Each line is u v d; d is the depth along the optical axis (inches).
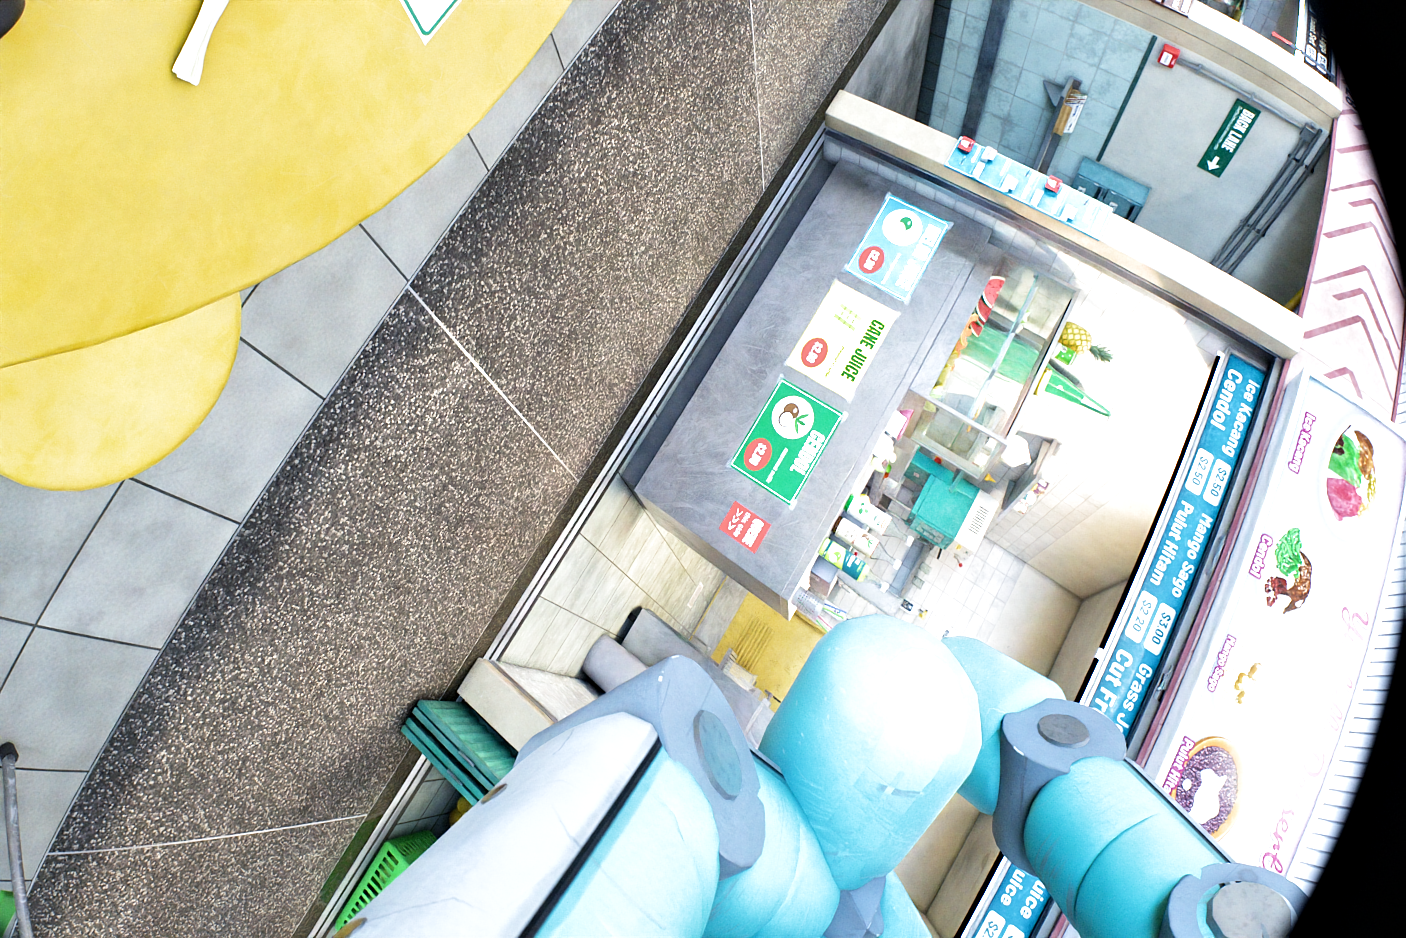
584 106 68.02
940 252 119.73
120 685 51.27
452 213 59.98
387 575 76.40
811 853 2.69
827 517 109.88
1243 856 72.06
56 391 23.04
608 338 94.34
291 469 57.67
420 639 88.86
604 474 114.33
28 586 41.22
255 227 15.11
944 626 225.12
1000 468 186.35
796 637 238.57
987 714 3.66
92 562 44.93
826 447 113.44
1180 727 79.31
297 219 15.95
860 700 2.68
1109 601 191.68
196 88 12.58
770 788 2.63
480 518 87.72
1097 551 185.61
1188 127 131.13
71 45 10.29
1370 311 92.52
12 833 38.93
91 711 49.67
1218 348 103.54
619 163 77.63
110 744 52.60
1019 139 164.76
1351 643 75.17
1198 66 119.59
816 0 99.71
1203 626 86.82
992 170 111.96
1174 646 88.03
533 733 100.43
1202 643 84.43
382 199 17.79
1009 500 180.98
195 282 14.46
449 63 17.50
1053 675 207.85
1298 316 95.67
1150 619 92.11
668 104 80.31
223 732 64.33
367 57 15.46
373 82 15.92
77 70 10.58
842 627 3.01
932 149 116.18
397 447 68.08
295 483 58.76
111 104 11.37
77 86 10.71
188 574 52.90
